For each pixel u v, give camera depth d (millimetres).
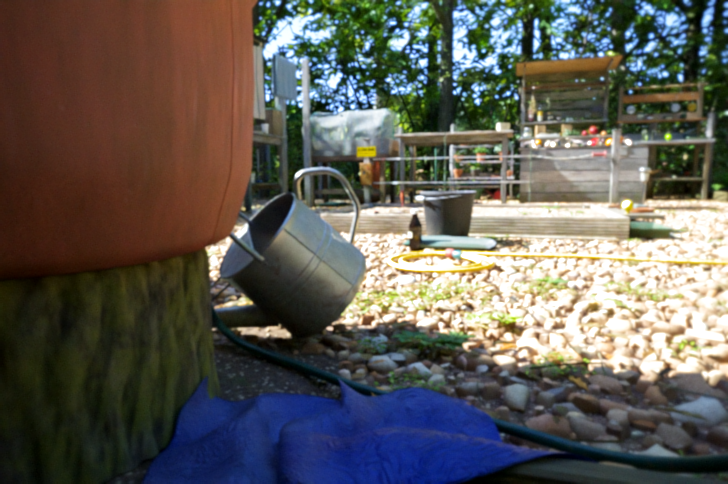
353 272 917
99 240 463
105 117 435
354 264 926
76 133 422
